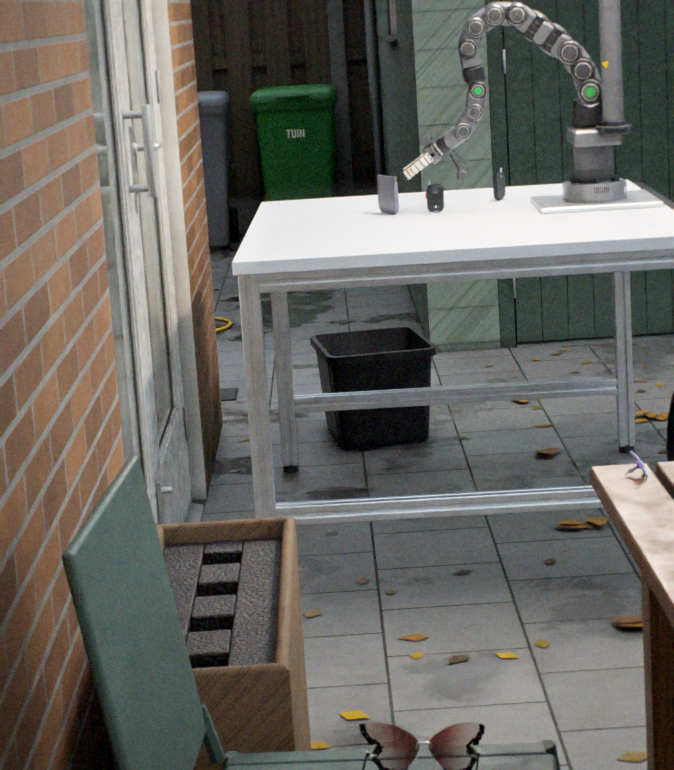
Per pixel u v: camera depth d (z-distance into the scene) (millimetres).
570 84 6850
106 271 3172
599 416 5825
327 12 10706
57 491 2474
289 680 2387
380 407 5327
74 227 2807
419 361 5548
